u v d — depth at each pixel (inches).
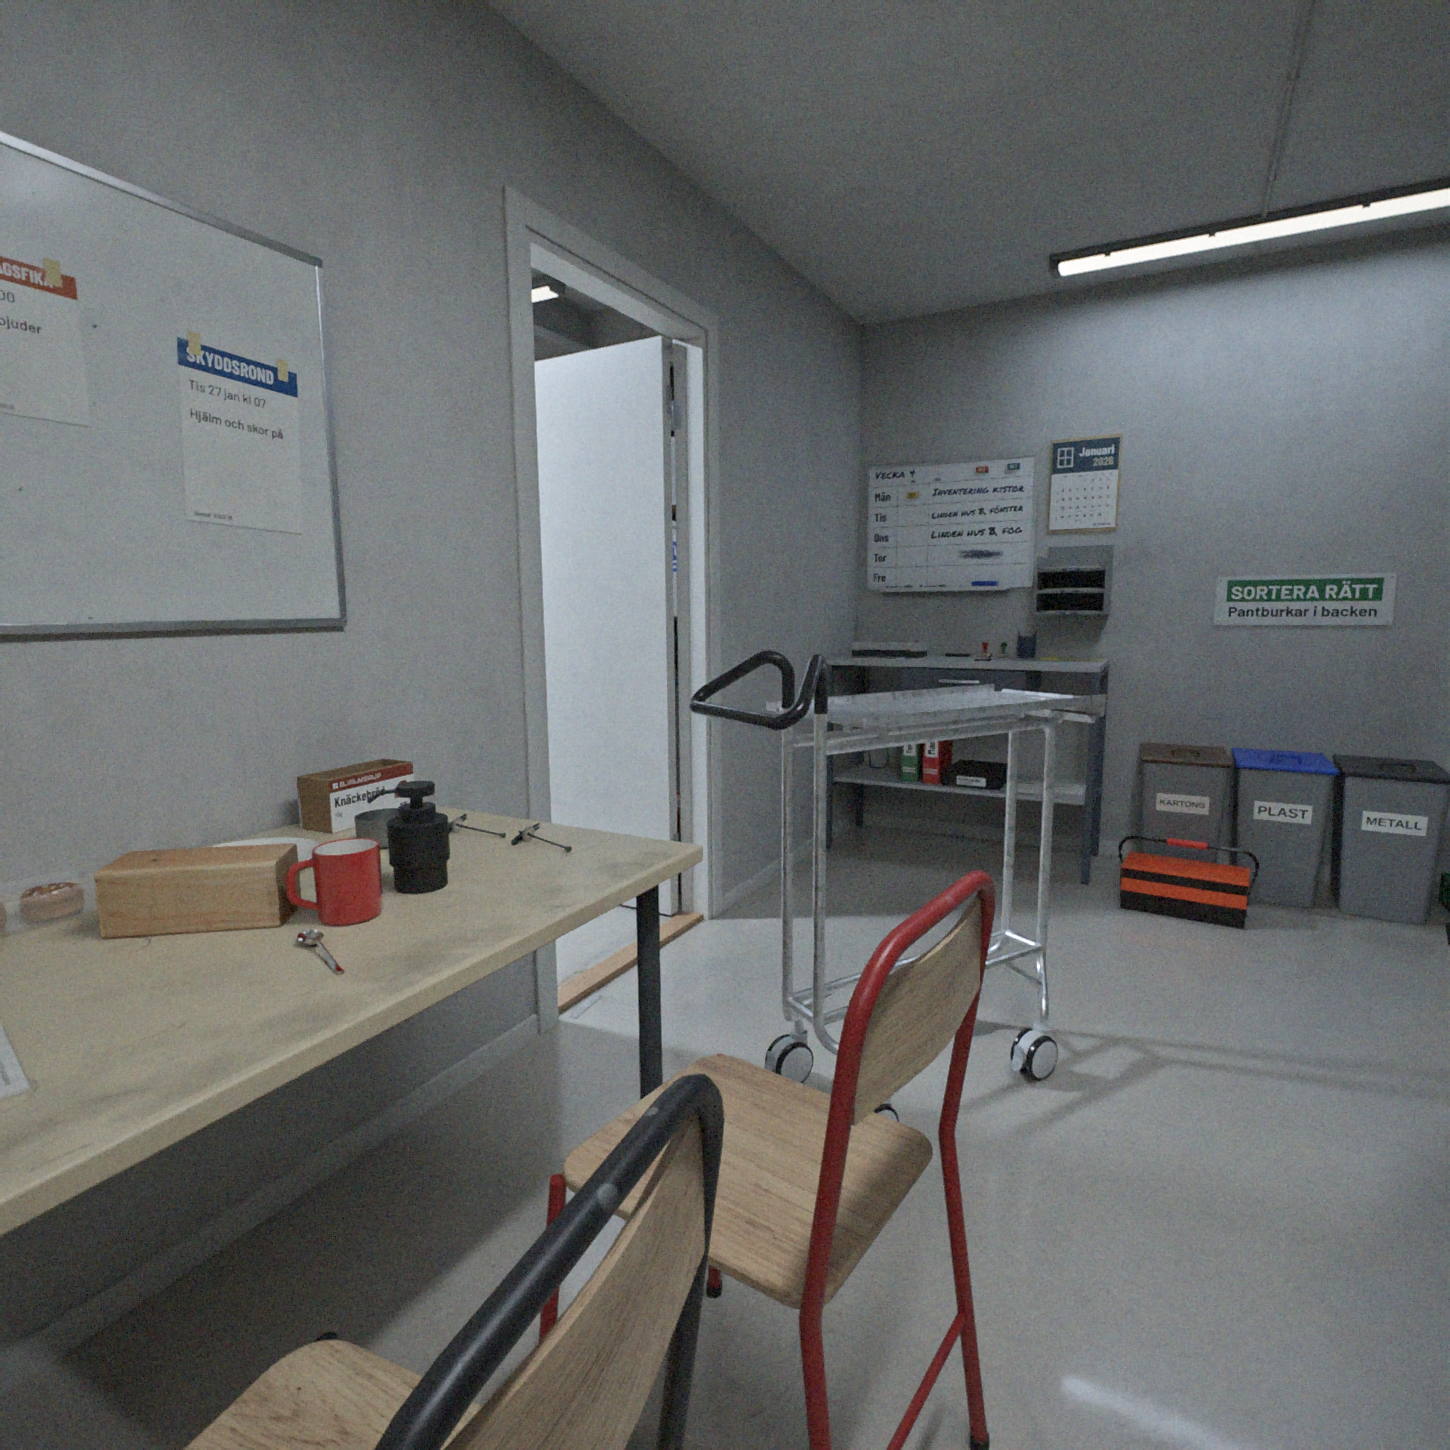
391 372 67.71
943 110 90.88
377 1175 66.73
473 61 73.23
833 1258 34.82
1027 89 87.29
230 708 57.81
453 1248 59.06
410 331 69.10
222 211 55.37
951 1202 43.13
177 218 52.55
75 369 48.21
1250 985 98.70
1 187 44.81
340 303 63.34
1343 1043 85.57
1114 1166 67.14
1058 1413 46.68
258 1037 31.12
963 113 91.46
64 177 47.25
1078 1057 83.31
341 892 41.59
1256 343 131.21
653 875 50.50
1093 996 96.23
